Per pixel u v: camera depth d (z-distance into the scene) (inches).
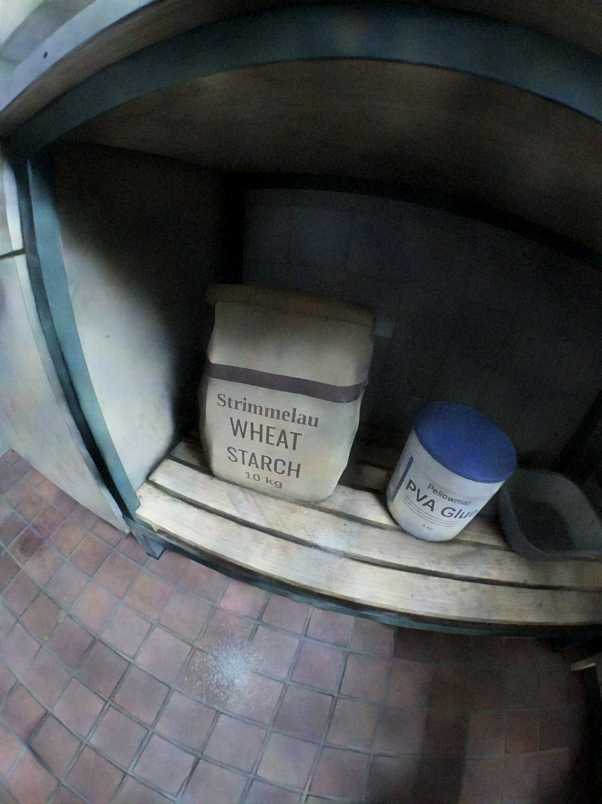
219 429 19.58
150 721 11.86
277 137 11.74
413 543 19.26
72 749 8.05
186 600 21.19
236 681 15.82
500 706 11.99
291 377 16.81
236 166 18.94
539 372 23.08
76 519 25.75
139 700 13.04
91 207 11.45
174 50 3.36
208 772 9.40
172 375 24.50
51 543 22.51
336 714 13.83
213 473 23.50
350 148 12.42
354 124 8.92
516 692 12.58
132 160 12.38
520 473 21.71
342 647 18.71
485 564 17.16
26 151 5.60
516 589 14.94
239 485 24.04
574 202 8.28
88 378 13.41
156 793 7.25
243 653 17.93
